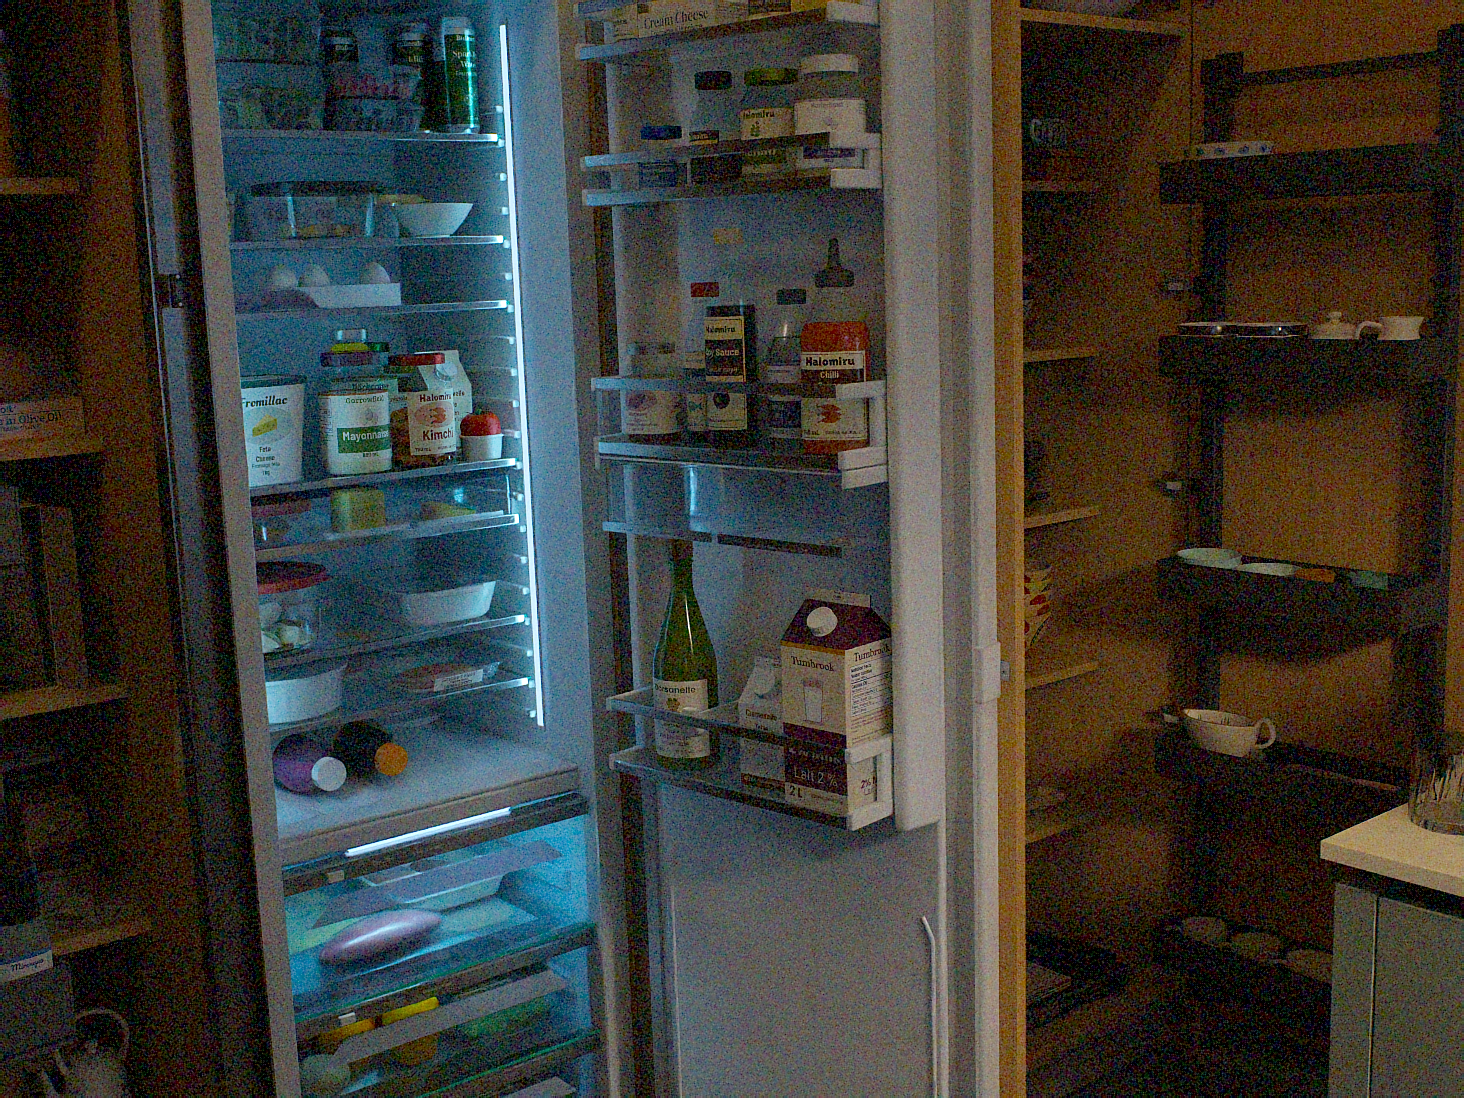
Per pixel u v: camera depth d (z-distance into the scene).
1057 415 3.281
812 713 1.890
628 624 2.313
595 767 2.340
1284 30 2.791
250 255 2.410
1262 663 2.991
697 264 2.052
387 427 2.249
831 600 1.907
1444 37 2.530
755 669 2.012
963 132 1.772
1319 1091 3.068
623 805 2.383
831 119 1.769
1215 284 2.897
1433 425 2.631
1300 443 2.874
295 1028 2.104
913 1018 1.996
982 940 1.925
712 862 2.191
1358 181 2.539
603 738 2.344
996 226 1.811
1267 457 2.927
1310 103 2.774
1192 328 2.807
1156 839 3.231
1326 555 2.865
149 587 1.965
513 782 2.300
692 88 2.015
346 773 2.376
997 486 1.860
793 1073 2.147
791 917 2.108
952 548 1.871
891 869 1.985
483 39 2.306
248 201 2.303
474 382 2.445
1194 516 3.058
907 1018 2.002
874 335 1.885
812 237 1.925
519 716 2.473
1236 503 2.987
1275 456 2.915
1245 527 2.980
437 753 2.450
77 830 2.232
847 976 2.058
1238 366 2.742
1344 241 2.762
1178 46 2.956
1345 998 1.751
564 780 2.354
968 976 1.936
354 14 2.365
